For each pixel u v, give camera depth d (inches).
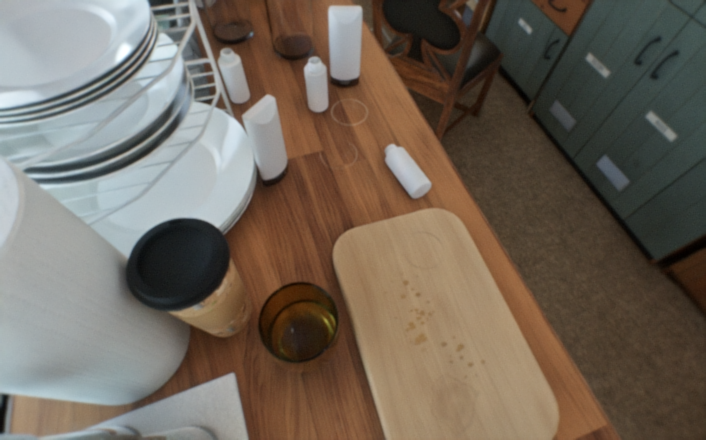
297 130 23.12
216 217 17.85
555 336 16.88
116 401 14.26
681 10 53.54
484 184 79.03
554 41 74.91
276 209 20.11
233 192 18.65
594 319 64.46
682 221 61.38
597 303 65.95
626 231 73.30
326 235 19.35
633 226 70.22
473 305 16.71
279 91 24.92
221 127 20.92
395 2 59.26
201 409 14.94
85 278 9.81
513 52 88.01
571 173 81.00
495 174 80.47
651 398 58.16
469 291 17.05
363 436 14.73
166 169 16.52
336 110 24.09
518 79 88.79
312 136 22.89
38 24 14.08
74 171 13.31
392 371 15.22
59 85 11.91
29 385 10.05
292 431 14.77
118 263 11.71
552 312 64.96
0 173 8.42
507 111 90.56
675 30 54.88
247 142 20.11
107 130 15.60
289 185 20.95
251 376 15.78
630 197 69.18
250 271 18.24
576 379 15.96
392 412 14.45
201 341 16.49
